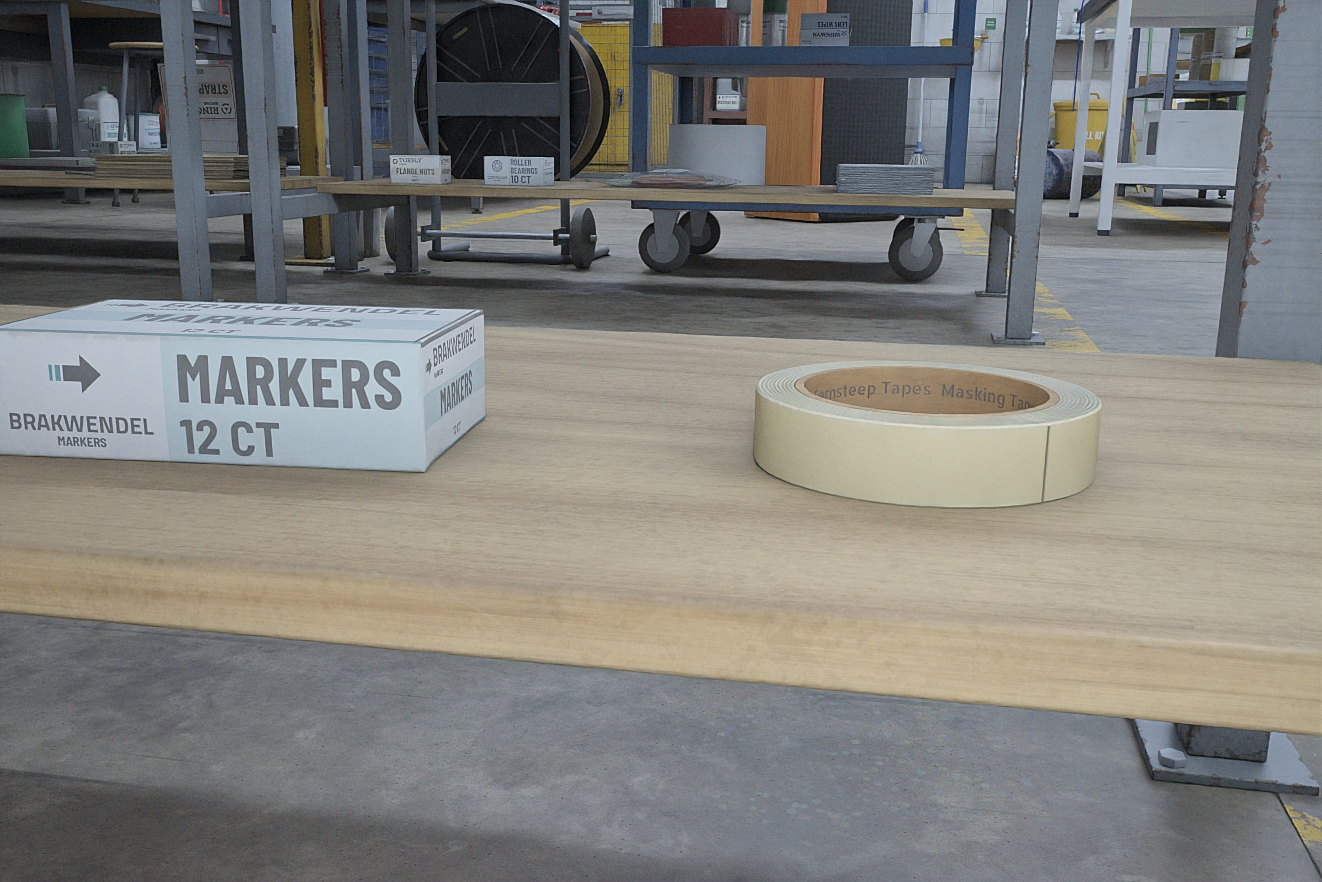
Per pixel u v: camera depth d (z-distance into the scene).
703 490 0.370
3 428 0.396
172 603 0.309
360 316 0.426
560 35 3.049
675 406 0.484
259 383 0.383
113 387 0.388
